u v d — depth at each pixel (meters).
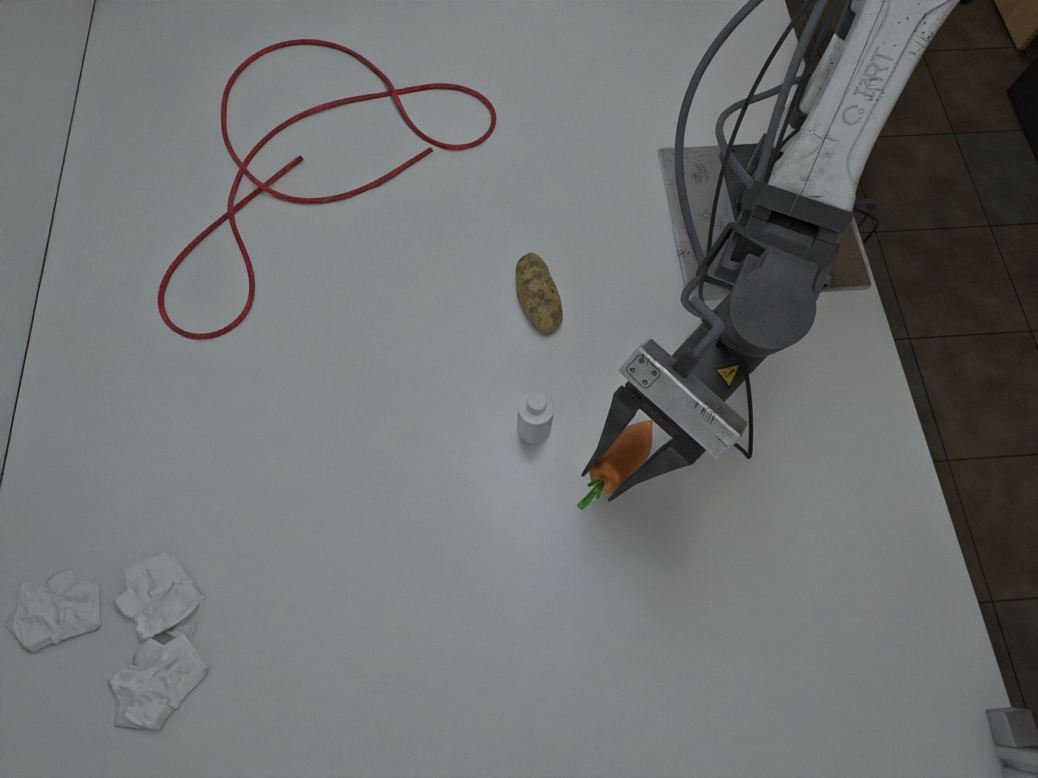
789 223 0.515
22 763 0.604
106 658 0.637
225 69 0.905
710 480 0.711
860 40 0.446
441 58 0.920
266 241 0.808
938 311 1.634
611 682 0.637
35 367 0.743
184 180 0.838
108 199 0.826
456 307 0.780
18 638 0.627
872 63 0.448
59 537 0.677
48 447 0.710
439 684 0.634
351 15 0.946
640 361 0.449
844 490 0.709
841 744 0.622
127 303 0.774
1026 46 1.961
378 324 0.770
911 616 0.664
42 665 0.633
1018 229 1.726
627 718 0.626
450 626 0.653
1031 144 1.817
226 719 0.620
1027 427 1.528
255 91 0.892
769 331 0.451
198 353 0.753
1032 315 1.635
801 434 0.731
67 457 0.707
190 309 0.773
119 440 0.715
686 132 0.881
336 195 0.826
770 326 0.451
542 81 0.908
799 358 0.765
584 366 0.756
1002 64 1.933
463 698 0.630
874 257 1.687
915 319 1.624
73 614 0.635
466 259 0.804
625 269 0.803
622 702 0.631
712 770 0.612
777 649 0.651
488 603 0.661
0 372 0.708
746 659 0.647
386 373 0.748
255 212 0.823
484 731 0.620
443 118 0.882
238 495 0.695
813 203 0.493
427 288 0.789
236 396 0.735
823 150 0.479
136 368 0.745
